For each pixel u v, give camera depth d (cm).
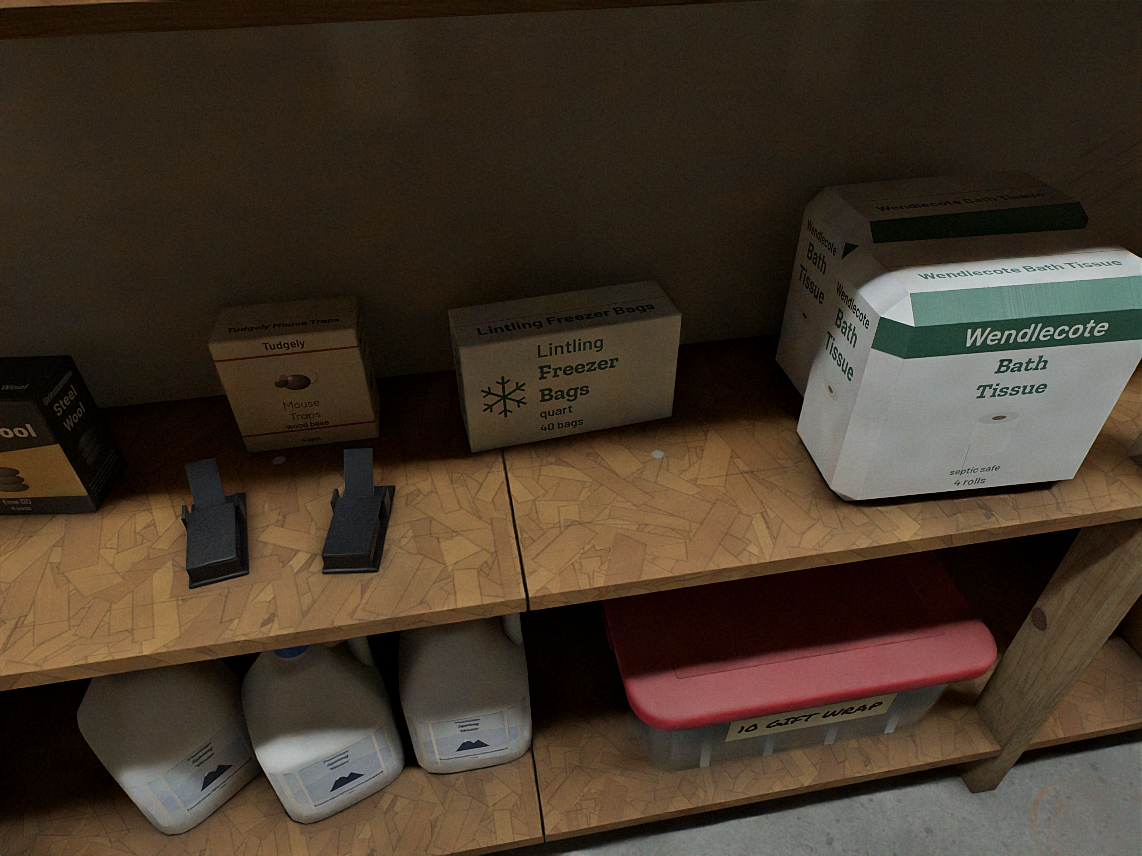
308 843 85.0
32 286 69.1
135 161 64.0
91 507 65.6
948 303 52.8
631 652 83.7
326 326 66.0
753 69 68.1
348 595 58.4
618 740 94.0
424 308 77.4
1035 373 56.6
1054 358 55.9
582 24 63.3
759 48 67.0
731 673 81.4
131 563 61.4
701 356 83.8
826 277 67.1
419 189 69.7
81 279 69.5
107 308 71.6
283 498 67.1
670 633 85.4
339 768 82.3
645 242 77.1
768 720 84.4
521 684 84.5
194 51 59.7
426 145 67.3
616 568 60.1
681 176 73.3
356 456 63.6
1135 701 97.0
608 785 89.6
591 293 70.9
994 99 73.9
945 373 55.5
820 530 63.0
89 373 75.5
